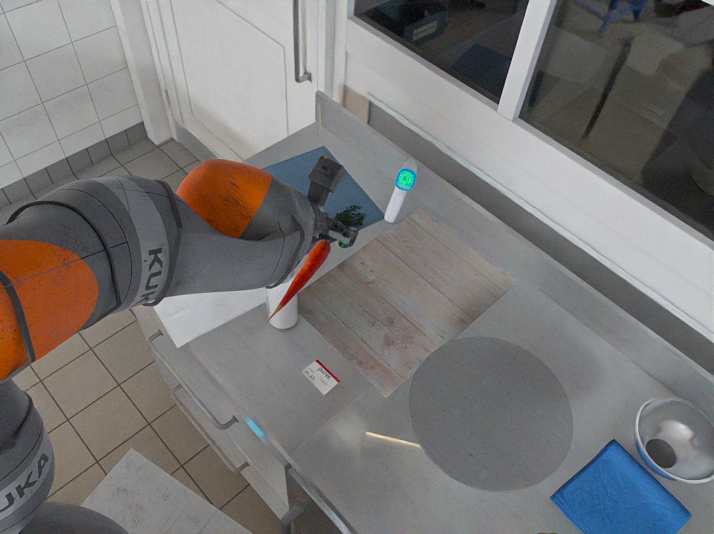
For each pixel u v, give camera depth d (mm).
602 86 1190
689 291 1275
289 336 1280
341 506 1074
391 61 1559
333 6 1597
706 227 1208
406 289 1371
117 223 539
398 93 1623
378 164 1600
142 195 579
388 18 2319
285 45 1837
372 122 1778
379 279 1383
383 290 1365
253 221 701
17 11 2162
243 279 679
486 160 1515
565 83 1249
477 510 1085
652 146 1180
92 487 1927
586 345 1314
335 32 1660
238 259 655
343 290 1358
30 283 433
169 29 2369
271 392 1200
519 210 1524
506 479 1000
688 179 1472
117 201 553
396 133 1723
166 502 1089
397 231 1476
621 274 1379
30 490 545
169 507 1084
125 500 1086
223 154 2642
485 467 1011
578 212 1385
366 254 1426
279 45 1848
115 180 582
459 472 1003
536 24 1188
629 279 1369
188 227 605
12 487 523
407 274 1397
